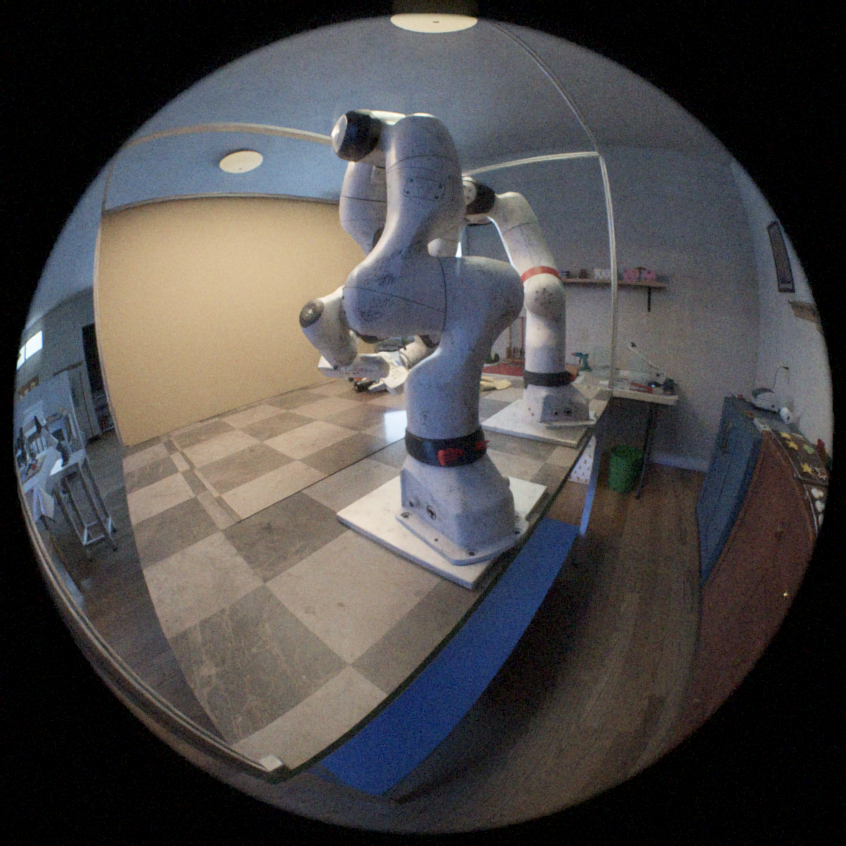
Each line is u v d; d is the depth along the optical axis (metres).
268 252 1.252
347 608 0.363
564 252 2.226
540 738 0.681
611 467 2.008
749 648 0.342
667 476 2.071
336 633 0.325
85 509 1.895
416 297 0.381
